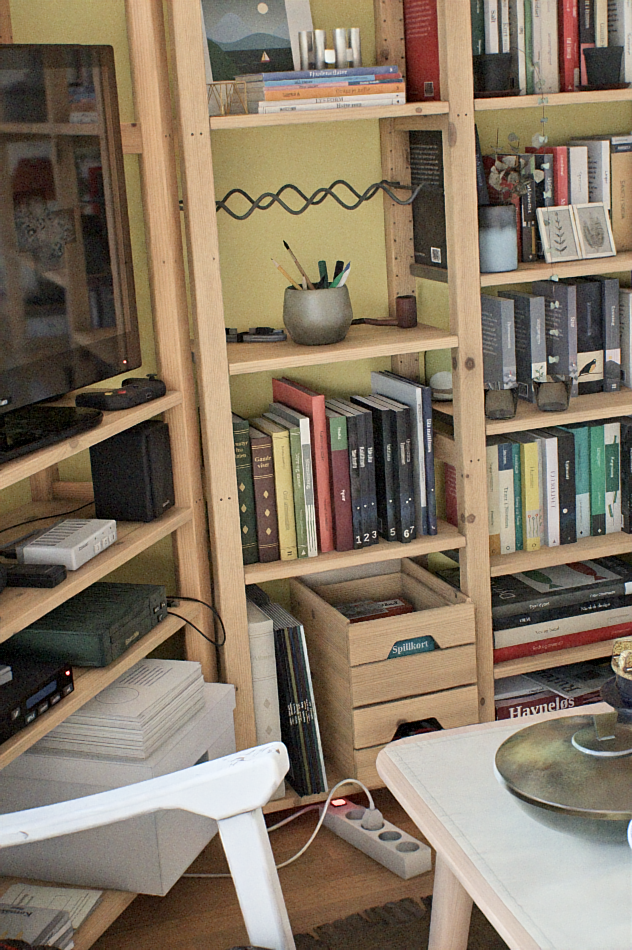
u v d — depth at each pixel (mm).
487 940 2314
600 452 2787
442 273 2663
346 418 2562
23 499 2687
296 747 2621
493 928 2345
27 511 2499
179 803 1538
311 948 2322
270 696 2592
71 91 2181
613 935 1395
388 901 2449
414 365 2841
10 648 2261
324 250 2785
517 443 2726
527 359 2765
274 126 2704
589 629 2813
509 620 2748
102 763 2248
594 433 2774
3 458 1972
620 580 2832
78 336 2228
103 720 2245
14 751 1979
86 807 1576
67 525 2265
